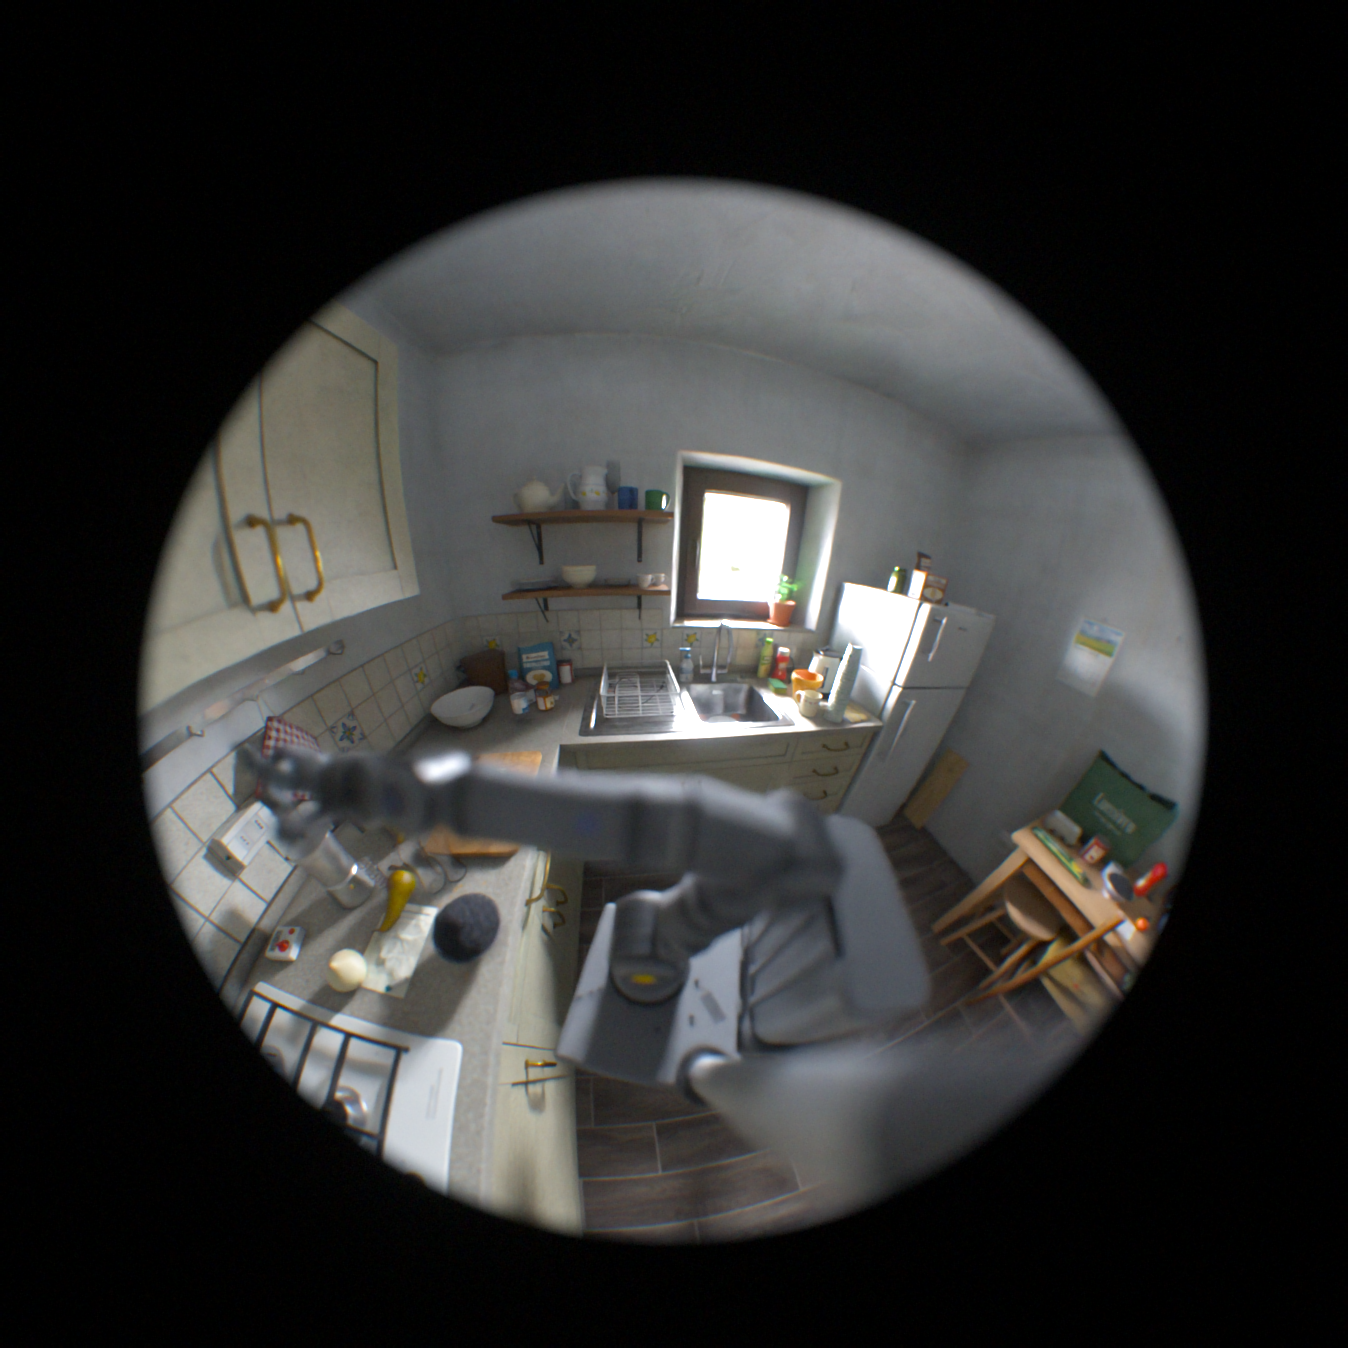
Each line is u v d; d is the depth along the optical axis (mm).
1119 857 448
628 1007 363
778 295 482
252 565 188
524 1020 428
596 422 908
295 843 104
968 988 773
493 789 175
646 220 251
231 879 224
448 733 961
